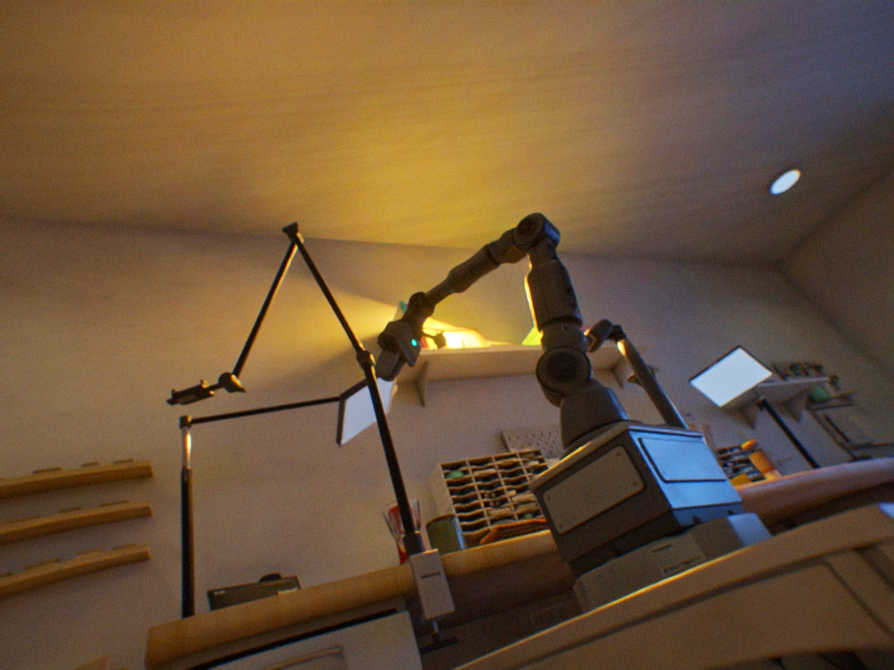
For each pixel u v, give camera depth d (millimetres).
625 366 2415
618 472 589
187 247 2085
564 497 638
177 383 1694
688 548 536
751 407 2574
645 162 2648
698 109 2473
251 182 2062
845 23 2382
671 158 2682
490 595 1199
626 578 551
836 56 2505
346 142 2049
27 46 1558
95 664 740
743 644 329
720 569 342
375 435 1818
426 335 1035
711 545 535
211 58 1671
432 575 841
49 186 1850
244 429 1670
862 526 295
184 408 1647
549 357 769
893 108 2929
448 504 1592
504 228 2717
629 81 2227
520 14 1859
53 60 1586
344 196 2249
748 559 330
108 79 1643
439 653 1444
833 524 303
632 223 3016
